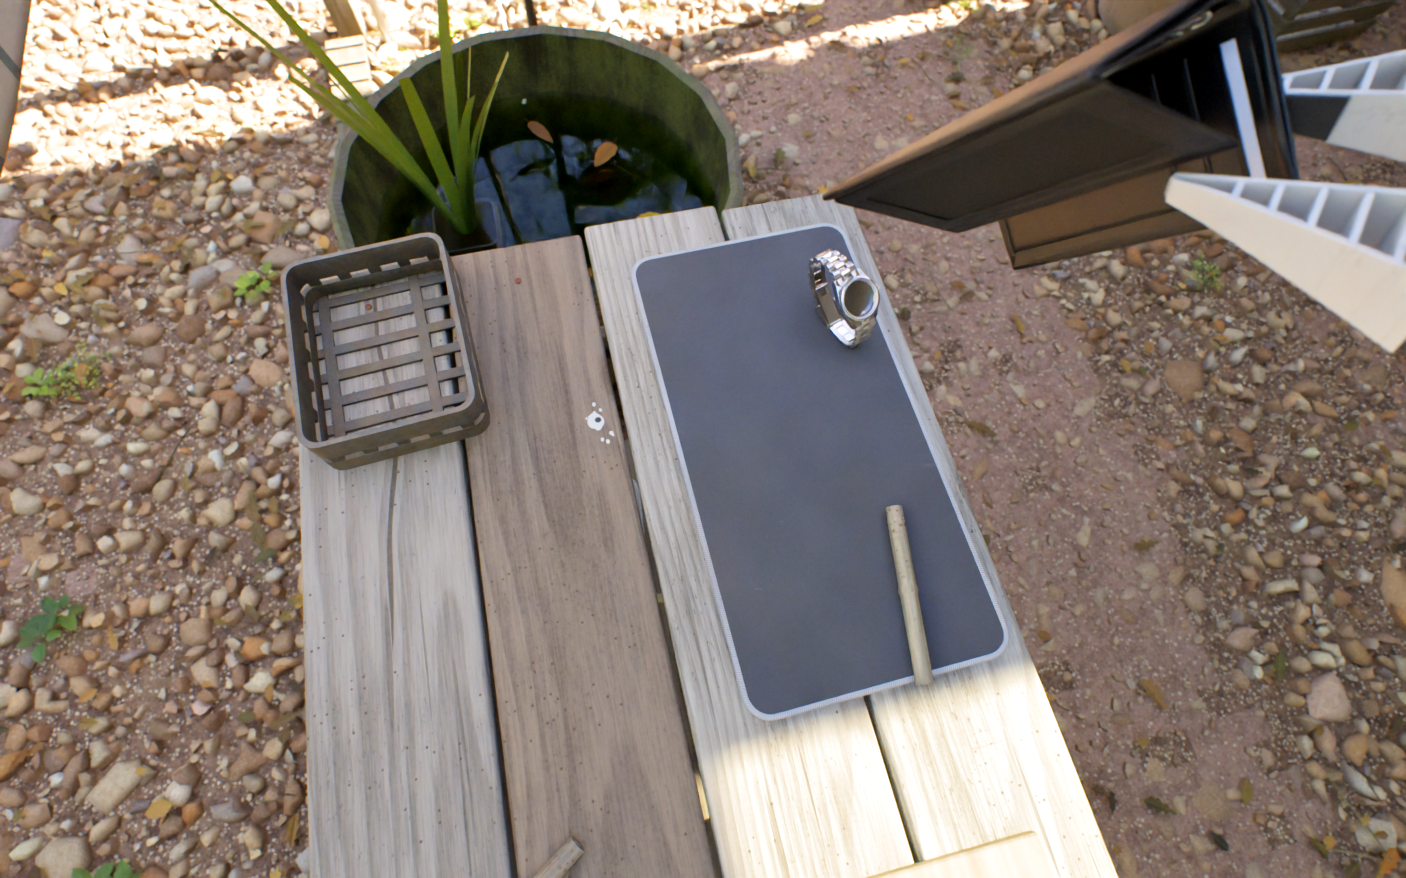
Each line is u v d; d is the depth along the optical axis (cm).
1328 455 143.3
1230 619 129.9
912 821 48.0
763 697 50.3
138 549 129.3
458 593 52.8
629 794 48.0
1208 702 123.2
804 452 57.6
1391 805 119.4
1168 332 154.0
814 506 55.8
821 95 175.4
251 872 110.8
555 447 57.5
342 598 52.4
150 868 109.7
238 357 143.3
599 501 55.9
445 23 101.3
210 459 135.0
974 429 141.9
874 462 57.4
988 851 46.5
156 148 164.8
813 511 55.7
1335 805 118.0
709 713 50.1
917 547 54.8
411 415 58.0
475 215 123.1
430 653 51.1
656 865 46.5
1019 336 150.5
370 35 177.2
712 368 60.2
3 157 57.0
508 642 51.6
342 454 53.7
